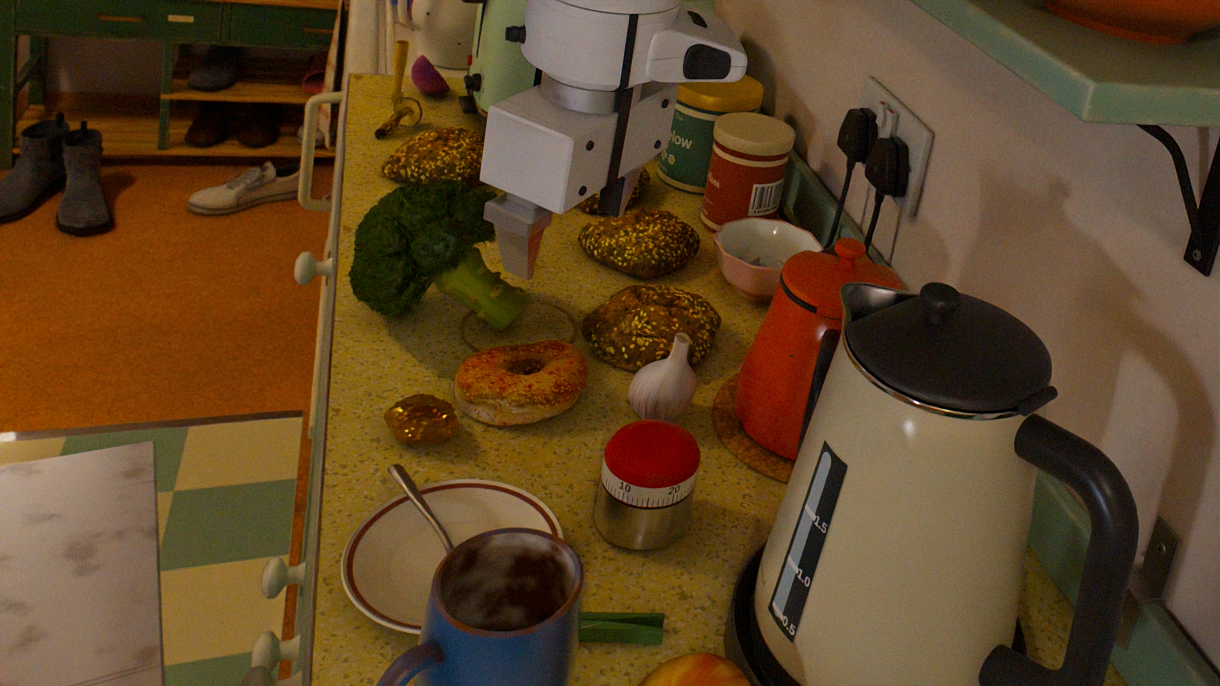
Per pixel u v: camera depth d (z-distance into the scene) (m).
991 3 0.607
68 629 0.596
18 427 1.864
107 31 2.629
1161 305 0.725
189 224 2.567
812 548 0.608
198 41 2.722
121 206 2.582
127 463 0.717
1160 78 0.523
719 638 0.669
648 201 1.218
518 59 1.256
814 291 0.828
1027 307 0.861
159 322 2.205
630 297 0.949
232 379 2.088
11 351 2.037
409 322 0.912
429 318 0.924
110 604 0.616
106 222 2.465
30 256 2.326
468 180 1.151
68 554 0.642
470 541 0.580
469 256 0.871
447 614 0.533
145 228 2.514
